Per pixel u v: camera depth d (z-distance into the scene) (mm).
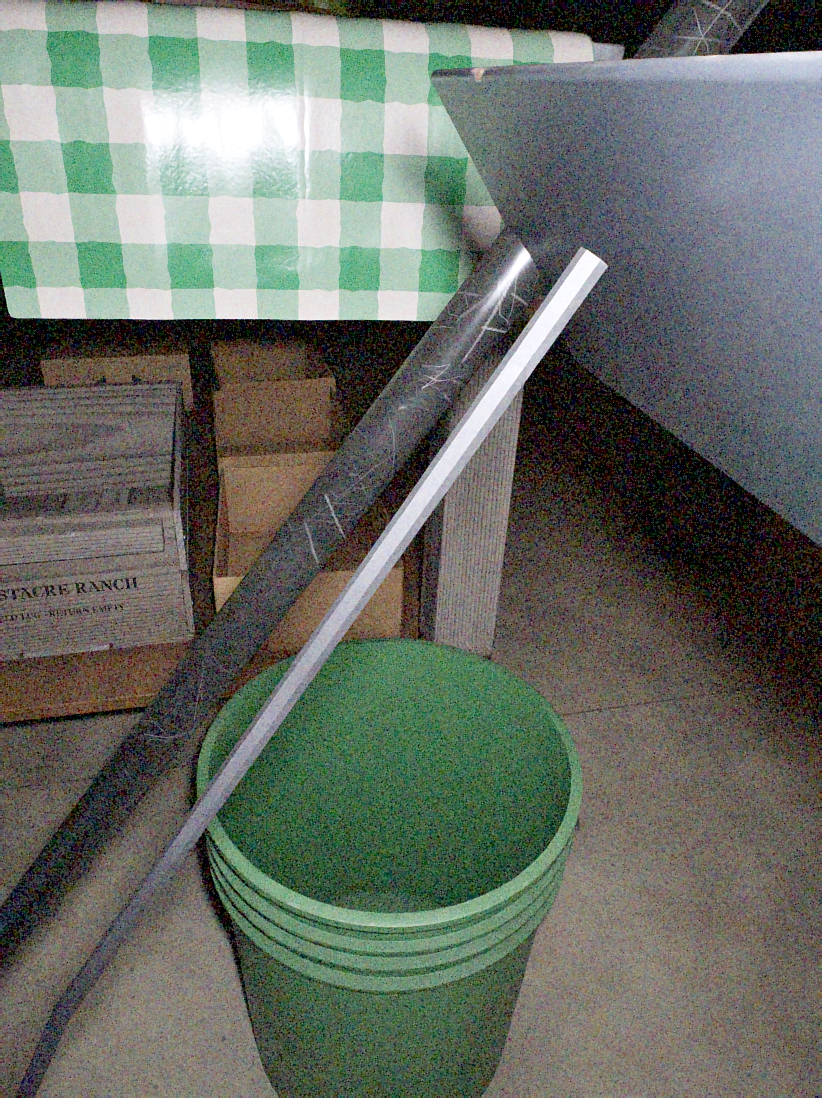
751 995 828
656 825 1022
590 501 1838
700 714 1212
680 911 913
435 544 811
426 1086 637
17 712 837
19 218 510
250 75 501
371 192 549
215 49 492
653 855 981
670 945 875
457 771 793
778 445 146
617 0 4223
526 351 144
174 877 924
